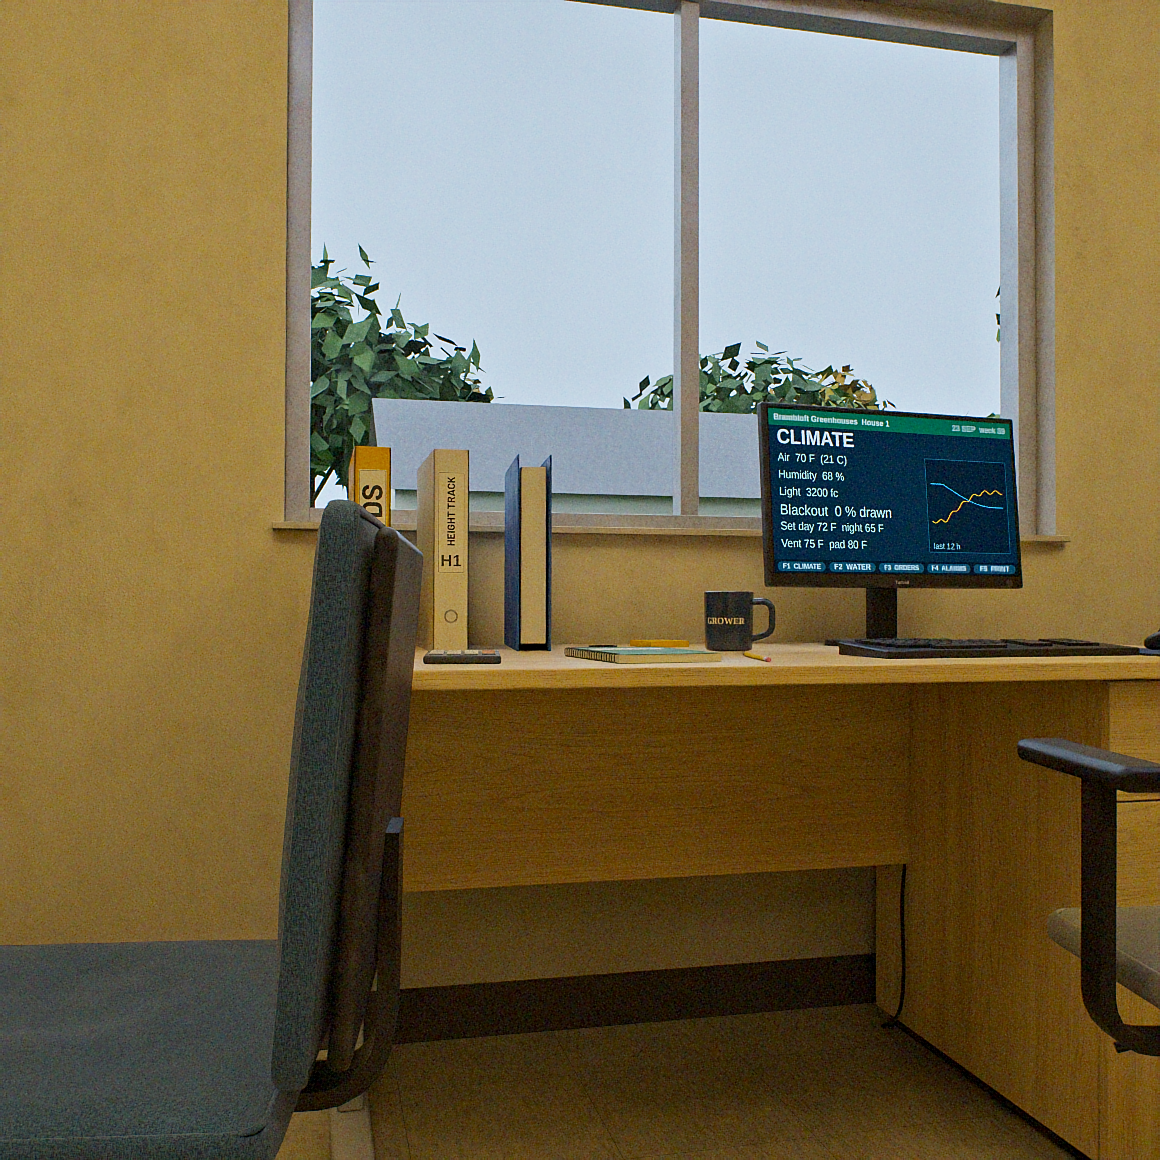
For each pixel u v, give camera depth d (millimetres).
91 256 1978
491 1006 2125
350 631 818
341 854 831
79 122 1975
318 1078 1003
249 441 2038
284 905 811
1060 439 2422
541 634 1821
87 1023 965
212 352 2024
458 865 1898
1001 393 2535
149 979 1062
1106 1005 1113
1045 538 2383
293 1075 798
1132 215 2468
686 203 2311
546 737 1934
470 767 1904
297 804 800
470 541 2128
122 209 1991
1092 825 1131
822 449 1998
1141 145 2475
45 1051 872
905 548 2036
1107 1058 1566
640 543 2205
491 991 2126
